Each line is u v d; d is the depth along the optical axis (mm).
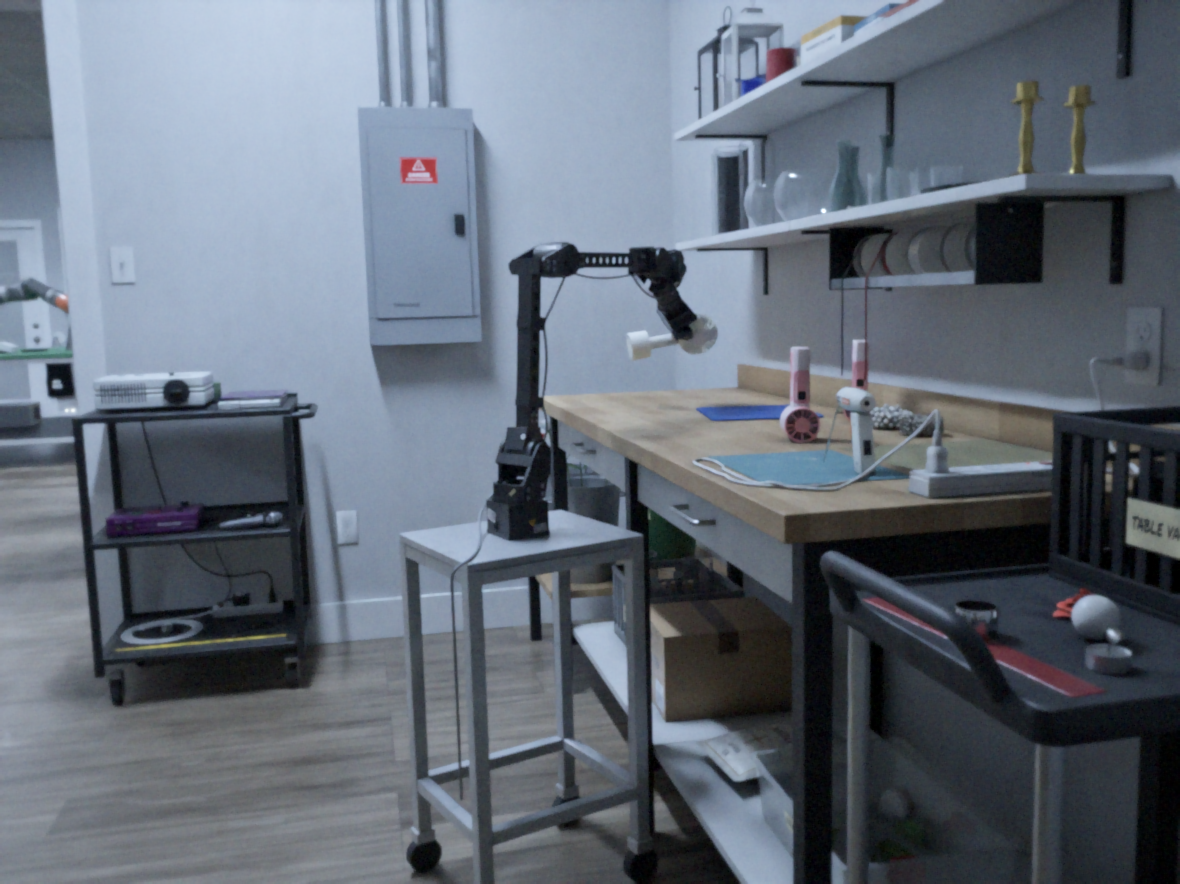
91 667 3487
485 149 3600
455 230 3488
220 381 3501
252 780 2617
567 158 3664
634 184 3726
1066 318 1719
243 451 3543
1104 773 1688
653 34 3679
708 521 1703
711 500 1576
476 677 1864
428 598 3724
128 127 3351
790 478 1550
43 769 2712
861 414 1565
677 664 2384
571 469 3613
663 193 3753
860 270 2121
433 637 3706
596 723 2913
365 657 3514
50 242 11071
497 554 1898
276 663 3477
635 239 3750
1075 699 903
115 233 3379
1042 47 1741
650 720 2249
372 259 3458
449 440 3689
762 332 3002
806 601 1337
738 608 2574
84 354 3384
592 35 3634
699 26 3385
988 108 1896
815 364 2667
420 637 2111
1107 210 1613
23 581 4642
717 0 3213
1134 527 1143
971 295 1979
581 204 3694
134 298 3413
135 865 2228
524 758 2268
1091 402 1671
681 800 2453
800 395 1932
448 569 1907
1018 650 1030
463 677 3300
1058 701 900
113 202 3367
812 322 2671
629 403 2763
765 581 1506
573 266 2103
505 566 1881
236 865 2218
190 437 3501
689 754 2228
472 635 1852
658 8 3673
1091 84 1632
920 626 1112
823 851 1384
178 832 2365
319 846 2287
